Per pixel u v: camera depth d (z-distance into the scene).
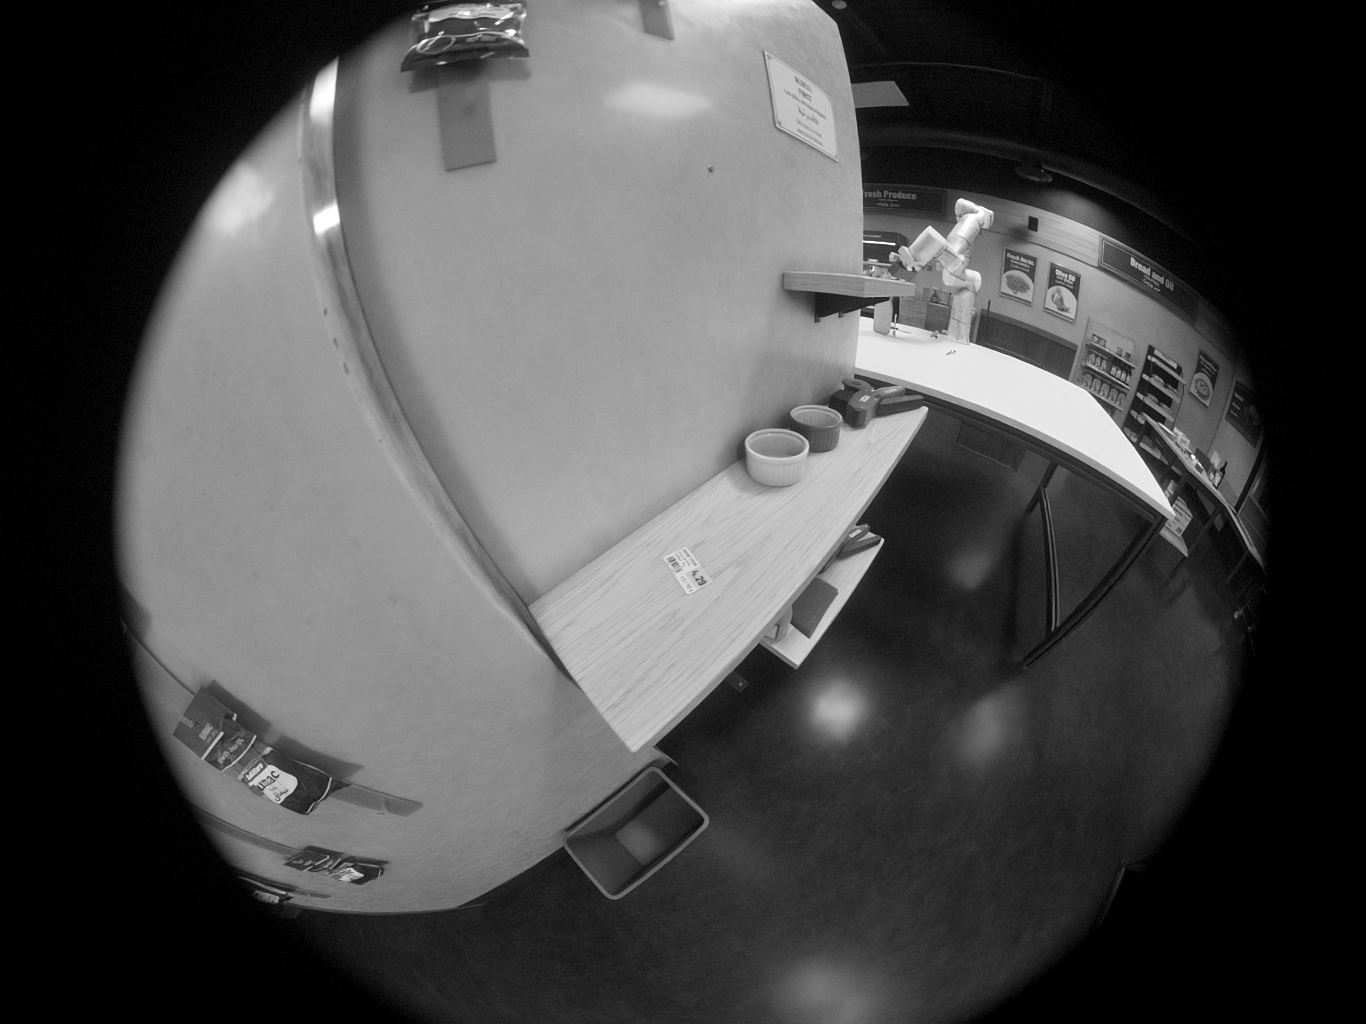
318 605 0.110
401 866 0.187
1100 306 1.518
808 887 0.518
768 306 0.392
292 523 0.089
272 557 0.081
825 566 0.807
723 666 0.262
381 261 0.110
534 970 0.271
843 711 0.933
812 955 0.327
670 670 0.264
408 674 0.170
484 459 0.236
